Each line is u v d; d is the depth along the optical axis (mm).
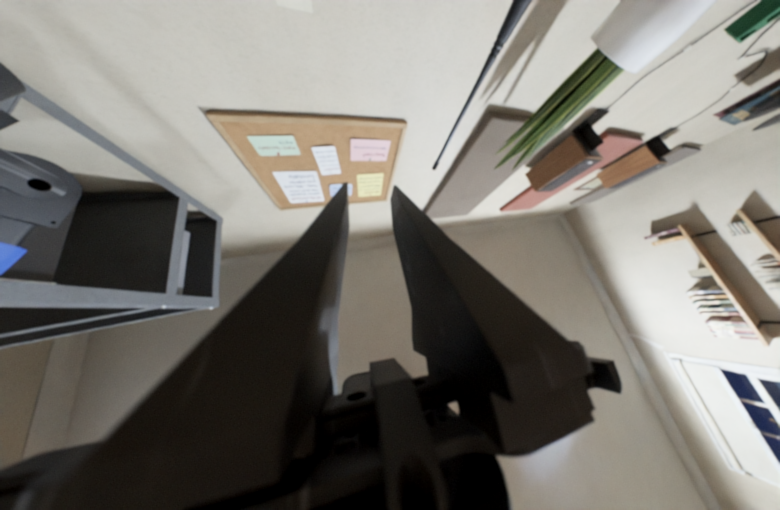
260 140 511
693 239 1387
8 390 724
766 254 1171
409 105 538
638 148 1129
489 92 553
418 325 71
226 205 740
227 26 307
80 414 851
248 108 438
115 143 425
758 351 1244
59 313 432
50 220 163
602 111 730
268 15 308
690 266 1482
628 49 314
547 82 560
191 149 491
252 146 524
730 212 1273
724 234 1310
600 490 1353
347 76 429
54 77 303
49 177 156
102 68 310
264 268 1325
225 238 976
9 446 700
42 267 306
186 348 1054
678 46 533
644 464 1521
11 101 274
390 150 680
